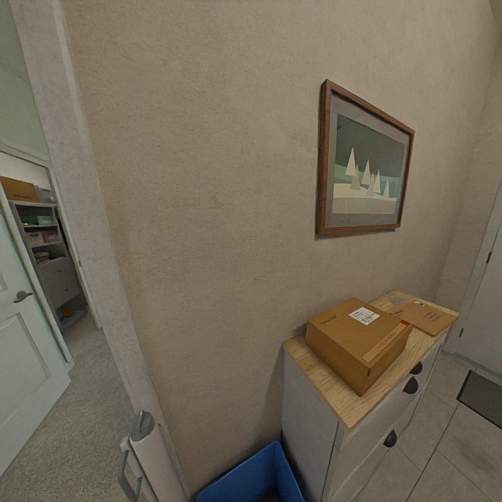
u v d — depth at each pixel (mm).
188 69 292
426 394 1093
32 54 199
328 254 592
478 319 1237
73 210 256
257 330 517
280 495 680
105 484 724
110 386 1216
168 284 366
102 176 273
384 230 746
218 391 501
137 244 321
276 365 600
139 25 248
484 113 1078
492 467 726
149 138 291
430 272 1242
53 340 1249
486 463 741
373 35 475
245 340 504
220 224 391
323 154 460
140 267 332
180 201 341
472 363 1283
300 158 451
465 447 806
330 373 446
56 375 1115
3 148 1035
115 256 305
